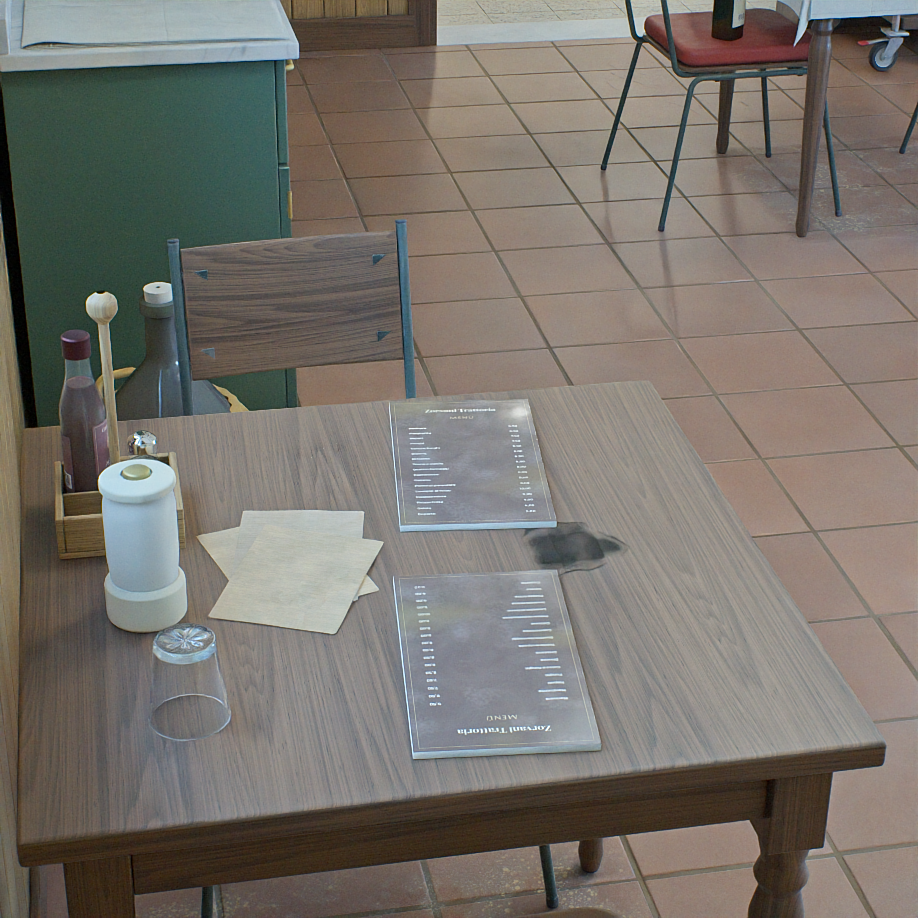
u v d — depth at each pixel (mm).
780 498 3734
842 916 2673
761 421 4030
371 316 2781
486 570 2046
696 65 4885
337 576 2024
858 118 5863
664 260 4822
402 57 6396
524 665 1873
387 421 2355
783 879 1893
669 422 2361
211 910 2538
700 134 5712
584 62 6367
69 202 3296
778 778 1821
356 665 1884
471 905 2686
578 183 5320
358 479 2222
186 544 2087
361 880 2729
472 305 4556
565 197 5218
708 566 2058
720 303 4585
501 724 1786
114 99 3228
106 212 3317
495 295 4613
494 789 1716
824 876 2748
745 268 4786
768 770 1768
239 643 1916
